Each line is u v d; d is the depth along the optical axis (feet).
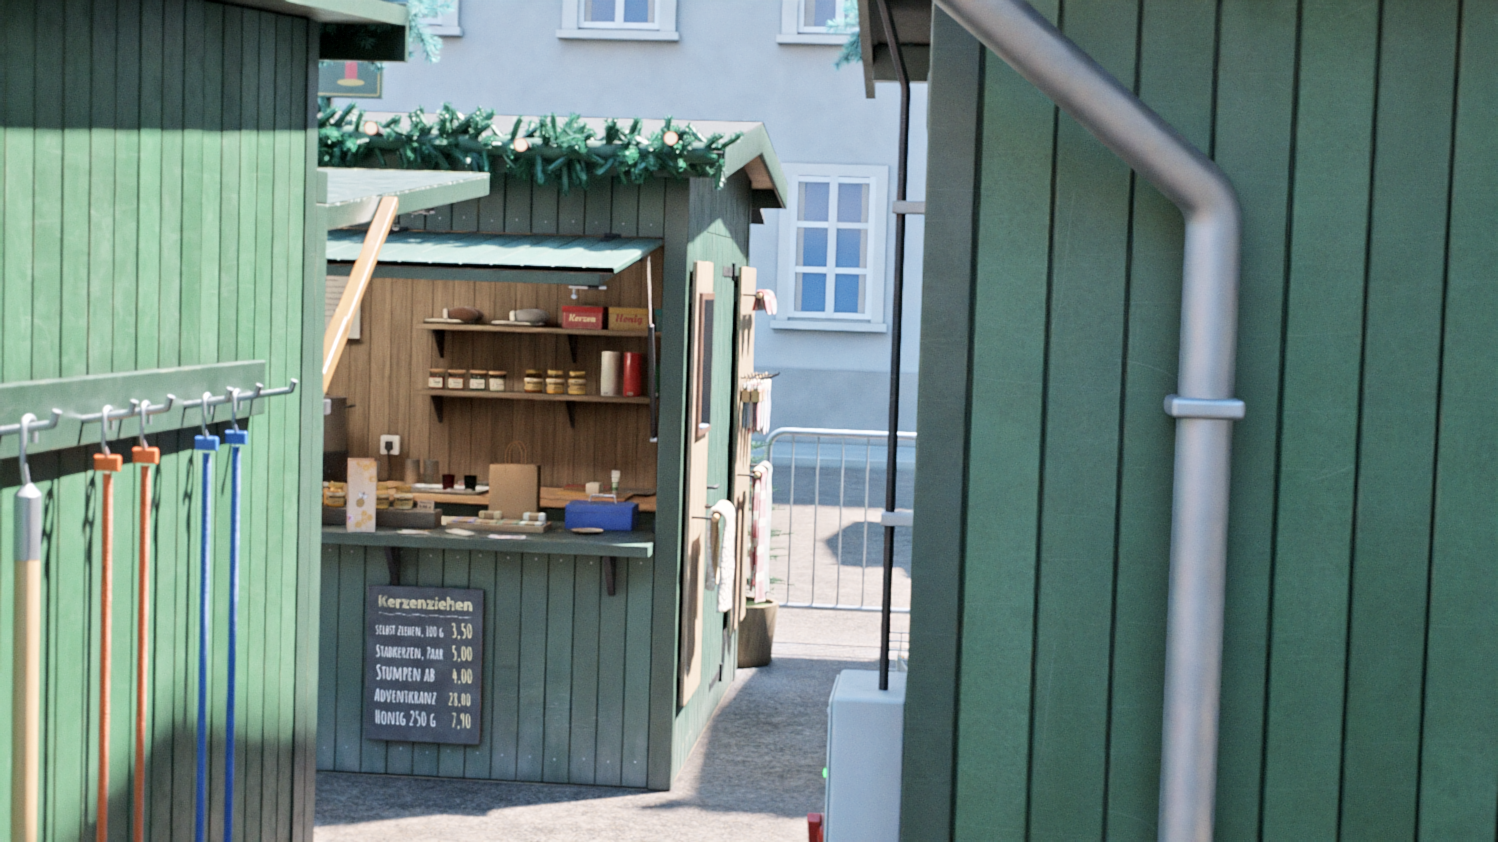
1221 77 7.046
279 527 11.165
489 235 25.106
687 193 25.131
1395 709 7.116
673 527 25.380
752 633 33.973
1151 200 7.091
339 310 12.674
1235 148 7.055
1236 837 7.187
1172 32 7.053
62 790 8.551
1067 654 7.205
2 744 7.989
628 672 25.555
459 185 15.710
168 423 9.336
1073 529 7.179
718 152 24.093
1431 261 7.020
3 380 7.877
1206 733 6.927
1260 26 7.025
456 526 25.949
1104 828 7.267
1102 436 7.152
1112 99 6.612
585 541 25.181
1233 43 7.036
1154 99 7.071
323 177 11.661
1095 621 7.190
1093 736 7.213
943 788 7.260
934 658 7.237
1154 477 7.143
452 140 24.203
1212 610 6.902
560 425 33.040
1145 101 7.074
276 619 11.176
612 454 32.988
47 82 8.159
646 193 25.199
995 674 7.232
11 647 8.033
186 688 9.890
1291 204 7.070
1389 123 7.007
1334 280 7.051
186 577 9.833
